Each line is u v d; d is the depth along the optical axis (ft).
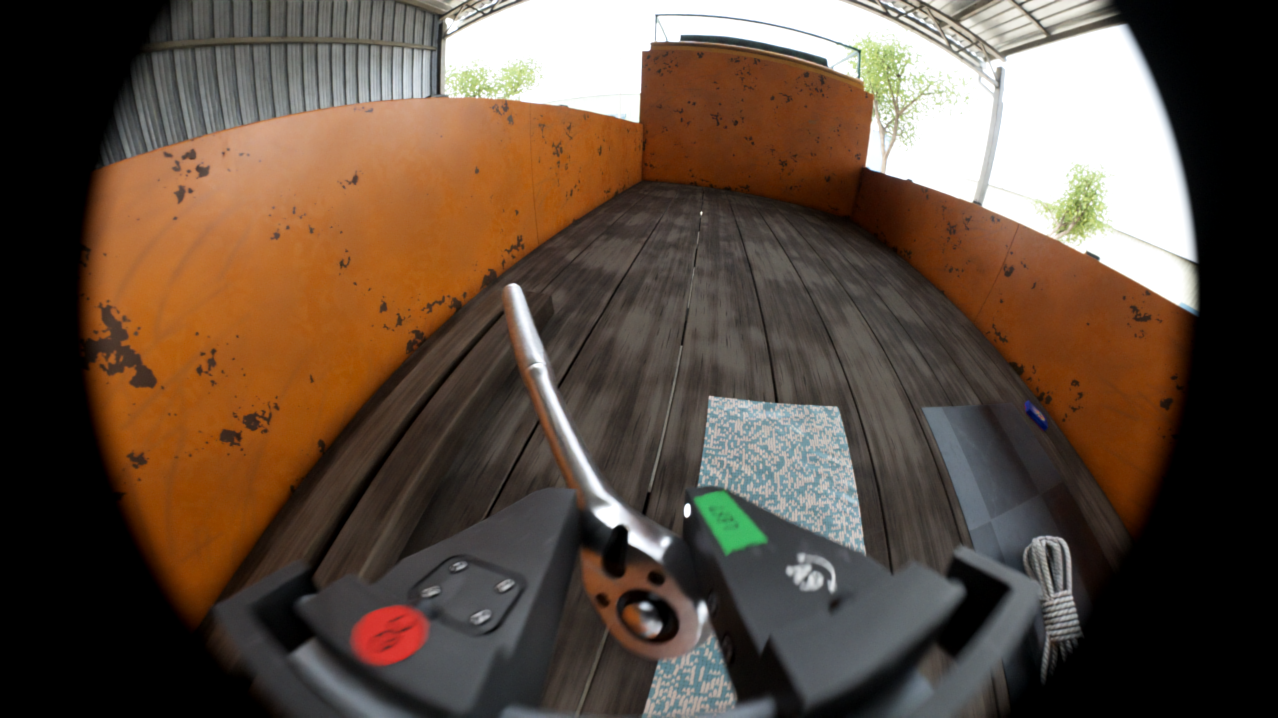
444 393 1.075
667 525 0.801
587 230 3.538
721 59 5.001
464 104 1.431
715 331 1.848
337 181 0.716
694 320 1.950
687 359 1.619
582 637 0.384
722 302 2.159
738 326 1.897
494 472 0.930
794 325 1.906
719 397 1.367
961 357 1.358
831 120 4.984
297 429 0.514
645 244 3.145
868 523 0.609
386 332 1.244
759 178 6.581
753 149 6.198
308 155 0.493
